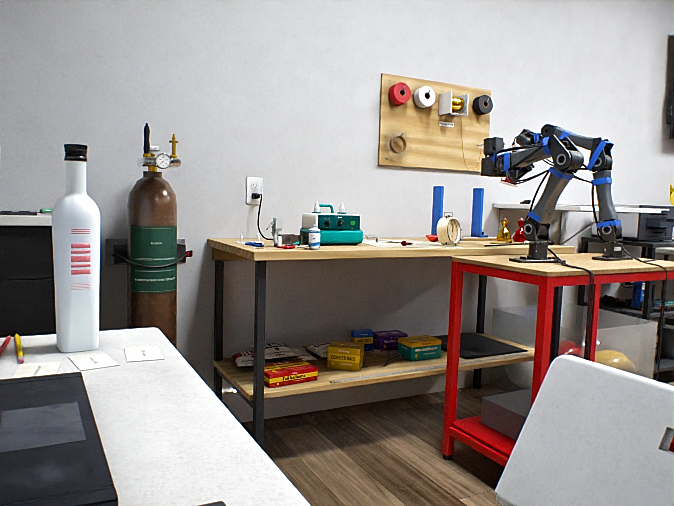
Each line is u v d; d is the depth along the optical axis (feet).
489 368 10.143
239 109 7.681
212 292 7.749
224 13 7.464
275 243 6.559
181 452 1.683
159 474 1.544
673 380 10.620
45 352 2.676
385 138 8.705
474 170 9.555
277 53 7.849
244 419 8.088
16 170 6.541
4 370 2.384
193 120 7.416
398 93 8.539
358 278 8.781
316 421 8.213
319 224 6.932
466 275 9.756
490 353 8.367
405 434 7.842
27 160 6.584
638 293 10.272
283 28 7.854
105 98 6.905
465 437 6.746
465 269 6.711
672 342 10.776
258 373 6.219
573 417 2.188
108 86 6.908
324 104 8.245
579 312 10.951
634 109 11.364
